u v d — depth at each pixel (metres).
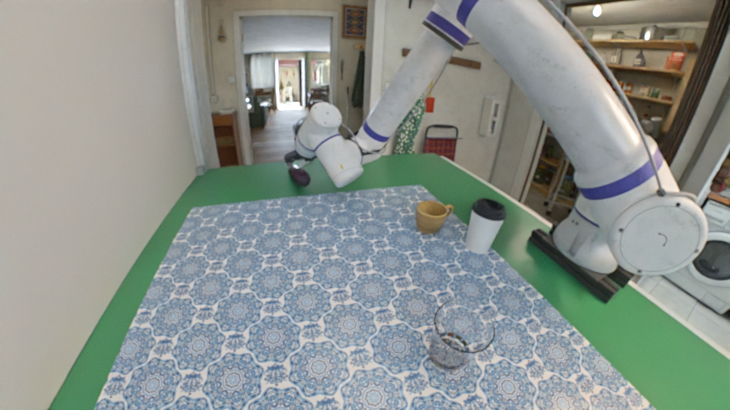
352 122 3.405
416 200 0.850
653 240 0.251
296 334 0.381
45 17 0.216
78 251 0.307
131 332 0.321
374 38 1.409
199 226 0.643
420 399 0.287
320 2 2.509
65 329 0.245
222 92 2.705
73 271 0.288
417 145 1.891
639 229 0.263
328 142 0.695
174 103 0.759
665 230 0.236
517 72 0.346
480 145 2.067
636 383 0.247
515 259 0.571
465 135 1.971
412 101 0.658
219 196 0.817
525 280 0.500
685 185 0.716
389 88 0.656
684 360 0.254
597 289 0.433
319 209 0.769
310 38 5.937
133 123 0.509
